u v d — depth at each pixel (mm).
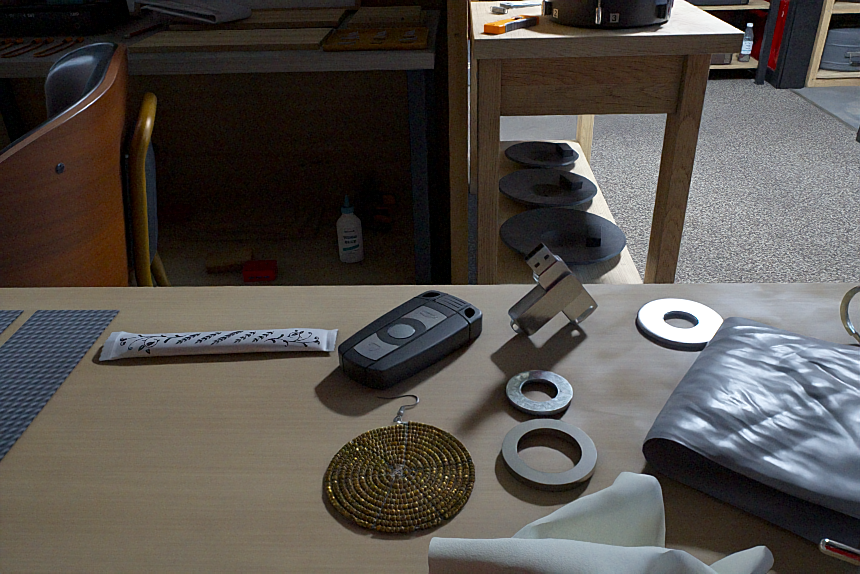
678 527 255
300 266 1742
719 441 268
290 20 1587
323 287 416
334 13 1656
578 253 1774
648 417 308
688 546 248
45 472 289
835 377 285
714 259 2214
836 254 2219
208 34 1486
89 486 282
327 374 342
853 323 367
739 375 298
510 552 179
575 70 1402
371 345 339
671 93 1417
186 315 393
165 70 1351
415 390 329
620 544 229
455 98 1376
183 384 338
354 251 1734
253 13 1692
